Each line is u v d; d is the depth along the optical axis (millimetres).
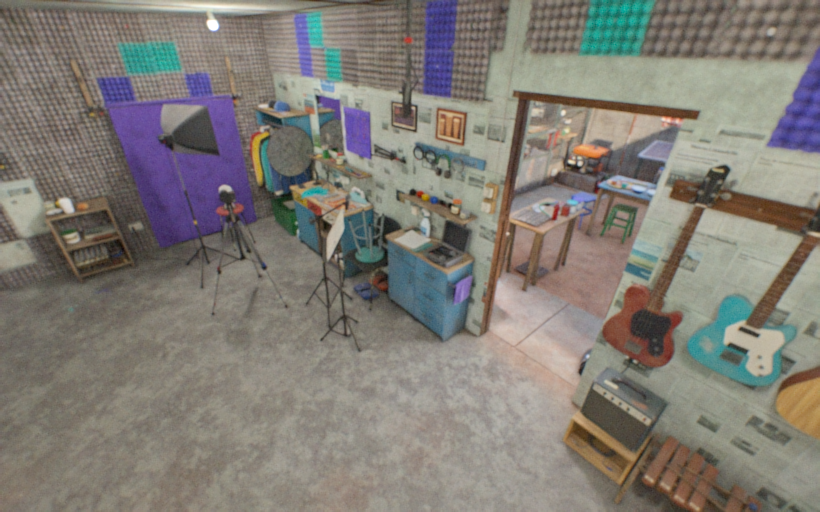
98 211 4201
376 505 2134
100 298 3825
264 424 2580
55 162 3809
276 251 4680
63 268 4206
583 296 3889
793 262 1462
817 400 1529
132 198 4361
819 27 1272
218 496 2174
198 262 4445
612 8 1701
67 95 3640
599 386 2186
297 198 4443
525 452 2410
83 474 2281
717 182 1570
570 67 1971
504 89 2313
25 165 3650
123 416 2632
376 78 3188
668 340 1933
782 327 1570
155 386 2860
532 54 2069
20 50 3338
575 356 3141
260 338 3321
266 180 4647
